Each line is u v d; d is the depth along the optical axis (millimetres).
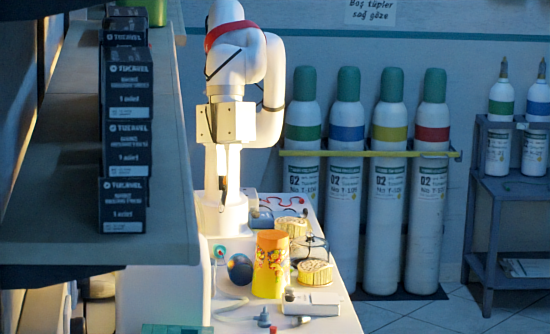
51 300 2014
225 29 2667
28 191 1702
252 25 2685
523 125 4916
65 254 1512
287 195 3294
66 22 2996
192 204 1676
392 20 4924
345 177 4897
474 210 5138
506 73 4913
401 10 4917
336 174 4903
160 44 2781
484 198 5163
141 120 1512
